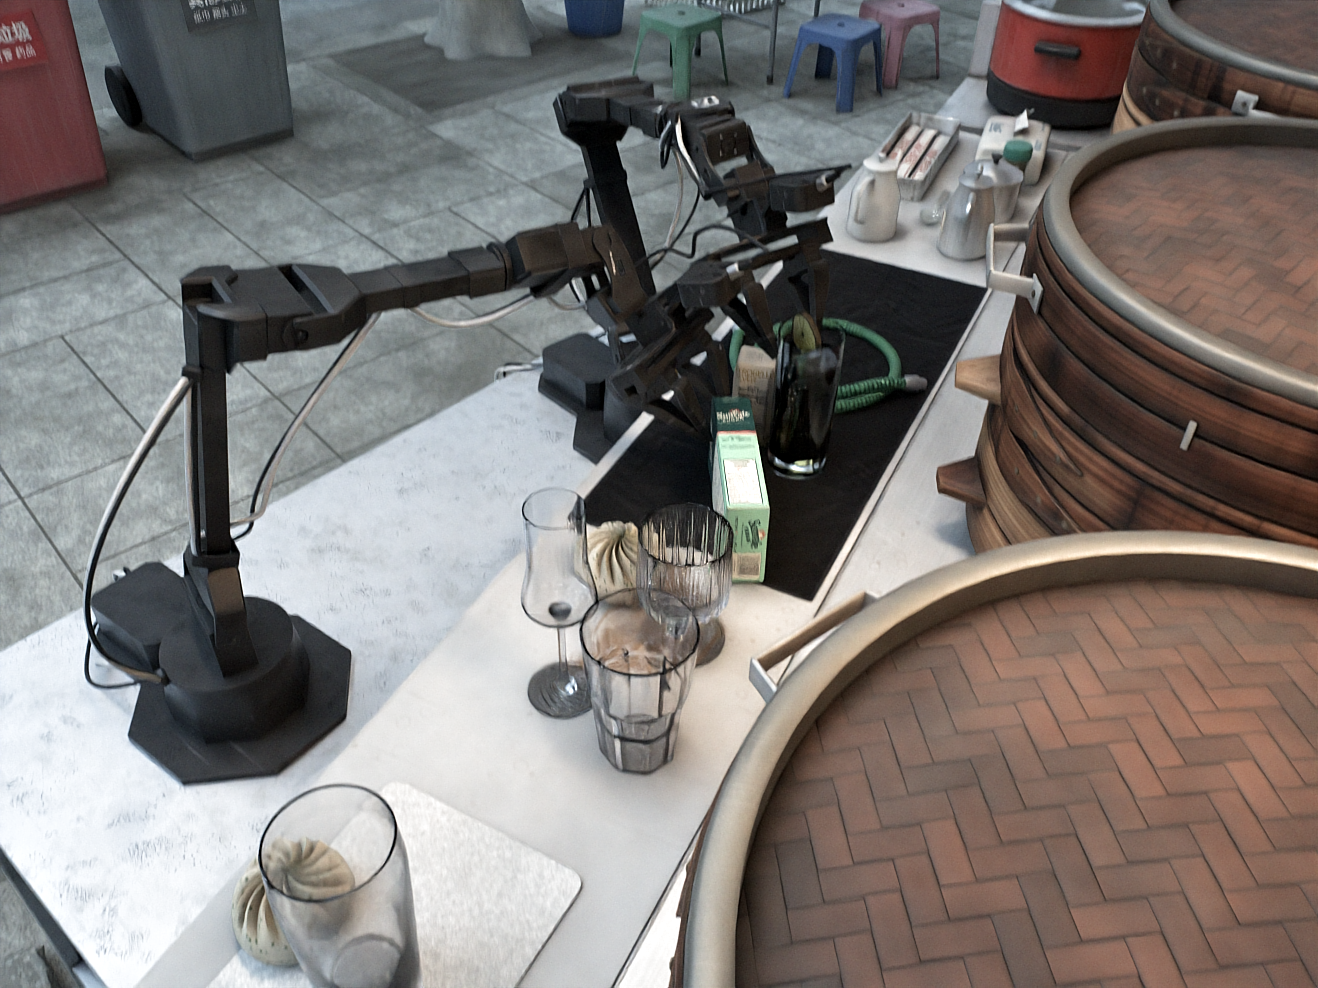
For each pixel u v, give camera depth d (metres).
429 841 0.813
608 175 1.368
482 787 0.854
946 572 0.563
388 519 1.328
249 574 1.252
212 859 0.978
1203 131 1.038
